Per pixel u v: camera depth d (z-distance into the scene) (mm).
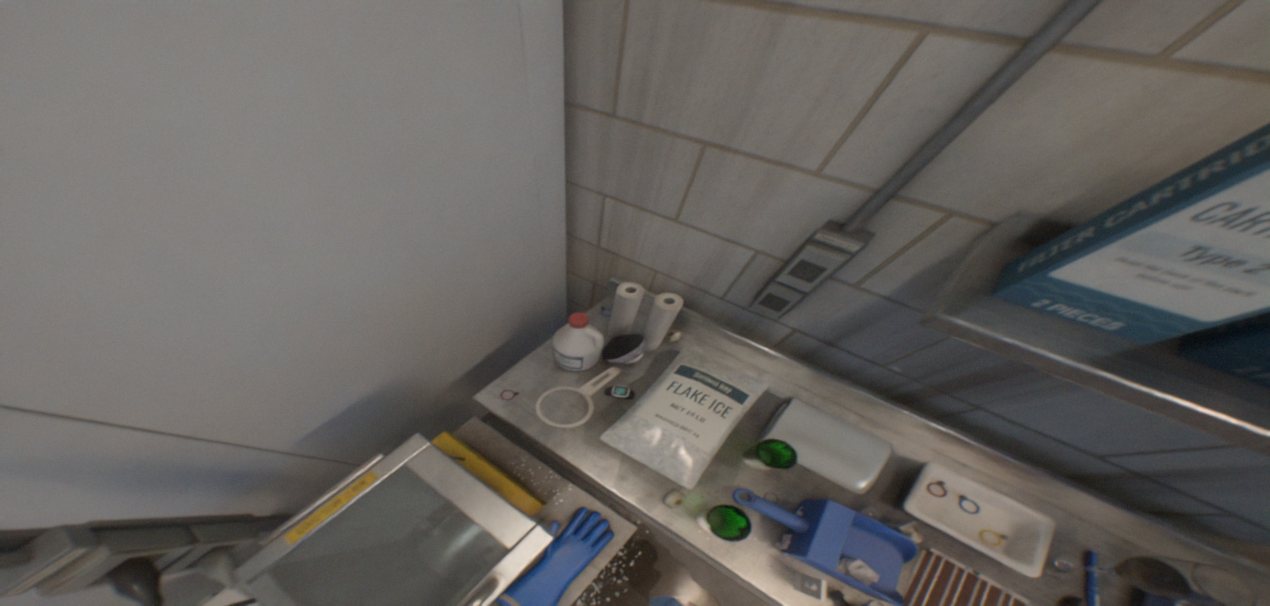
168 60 346
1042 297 411
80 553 409
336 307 683
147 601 432
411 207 645
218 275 505
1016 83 401
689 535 757
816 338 873
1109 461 698
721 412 821
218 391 632
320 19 398
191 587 1001
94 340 458
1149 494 706
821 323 828
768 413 906
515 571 420
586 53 641
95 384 493
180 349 539
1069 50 366
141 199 399
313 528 450
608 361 1000
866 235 605
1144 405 379
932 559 721
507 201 806
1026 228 486
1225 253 311
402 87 501
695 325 990
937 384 781
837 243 618
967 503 779
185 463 691
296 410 802
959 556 728
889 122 486
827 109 513
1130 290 364
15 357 417
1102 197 432
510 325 1245
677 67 577
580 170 871
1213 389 366
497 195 772
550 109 711
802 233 681
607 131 743
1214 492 633
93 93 329
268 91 409
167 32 334
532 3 545
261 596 411
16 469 498
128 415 553
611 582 1413
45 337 423
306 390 780
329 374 795
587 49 634
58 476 544
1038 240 489
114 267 423
